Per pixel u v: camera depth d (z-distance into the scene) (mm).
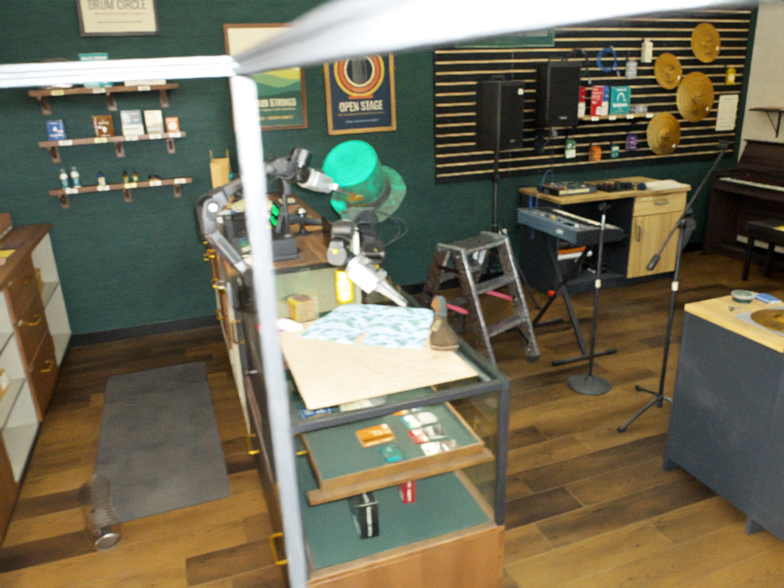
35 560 2328
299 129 4351
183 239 4320
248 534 2441
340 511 1852
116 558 2331
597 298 3311
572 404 3306
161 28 3862
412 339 1853
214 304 4541
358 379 1630
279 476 809
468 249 3521
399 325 1961
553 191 4689
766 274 5139
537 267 4994
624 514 2466
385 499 1898
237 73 597
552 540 2346
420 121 4631
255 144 666
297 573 874
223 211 3788
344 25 241
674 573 2159
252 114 655
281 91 4219
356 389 1578
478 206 5022
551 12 105
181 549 2370
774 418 2134
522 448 2937
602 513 2478
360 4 204
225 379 3738
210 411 3365
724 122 5573
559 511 2501
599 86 4848
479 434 3067
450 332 1776
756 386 2189
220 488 2718
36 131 3806
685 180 5663
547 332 4232
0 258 3167
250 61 526
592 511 2492
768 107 5223
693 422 2511
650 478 2677
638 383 3496
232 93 4107
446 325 1782
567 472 2745
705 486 2606
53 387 3446
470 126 4758
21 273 3142
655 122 5300
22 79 576
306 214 3627
